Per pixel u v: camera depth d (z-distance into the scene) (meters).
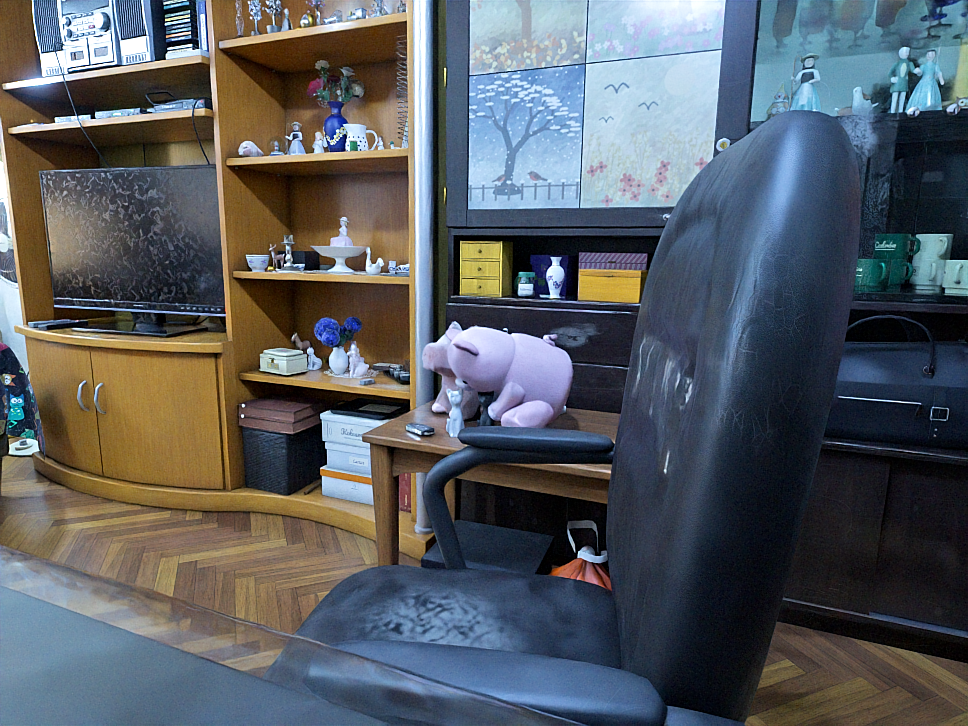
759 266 0.398
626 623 0.614
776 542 0.415
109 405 2.331
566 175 1.659
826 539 1.531
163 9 2.159
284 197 2.429
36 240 2.613
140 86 2.363
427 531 1.965
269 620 1.623
